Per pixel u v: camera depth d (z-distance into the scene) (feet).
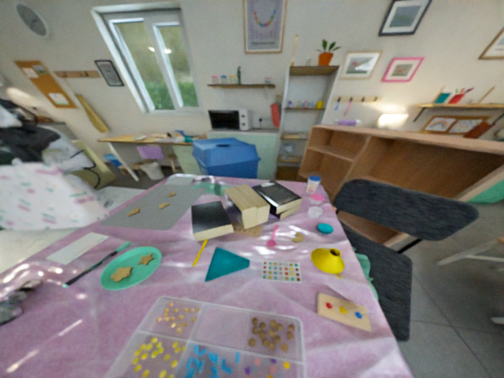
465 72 4.220
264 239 1.421
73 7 4.337
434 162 2.918
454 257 3.136
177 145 5.295
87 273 1.094
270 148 5.438
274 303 0.953
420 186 3.219
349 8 3.690
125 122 6.846
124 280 1.058
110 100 6.193
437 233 1.832
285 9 3.804
